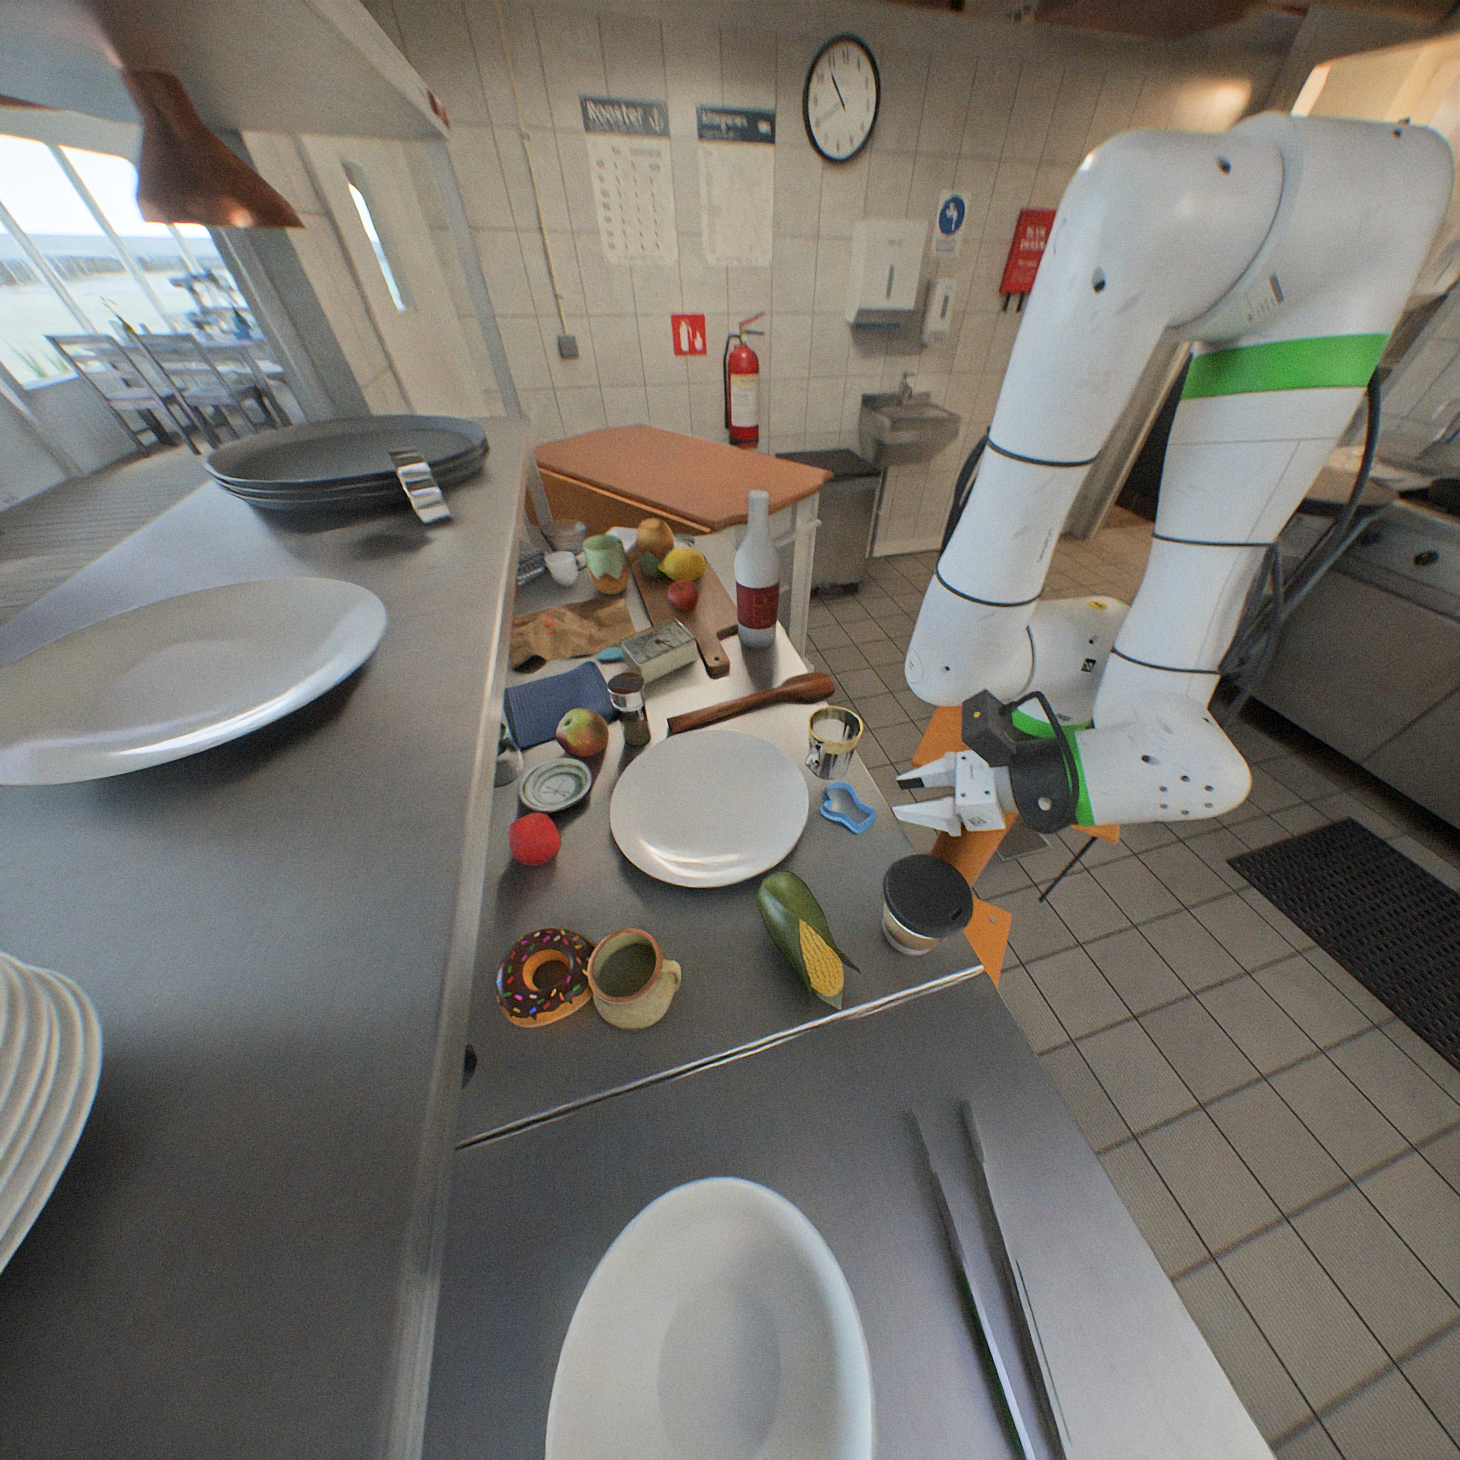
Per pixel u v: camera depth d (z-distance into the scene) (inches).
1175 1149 44.34
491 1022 19.62
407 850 11.82
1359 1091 47.64
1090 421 16.33
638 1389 13.00
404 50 60.36
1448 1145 44.83
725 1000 20.32
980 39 73.19
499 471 31.41
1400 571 63.44
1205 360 17.22
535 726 31.26
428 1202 7.73
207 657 16.61
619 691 27.36
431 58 61.26
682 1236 14.61
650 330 85.00
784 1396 13.09
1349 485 60.53
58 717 14.41
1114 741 19.65
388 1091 8.47
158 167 19.30
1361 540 65.56
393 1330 6.63
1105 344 14.78
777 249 82.56
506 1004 18.84
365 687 16.09
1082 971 55.22
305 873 11.35
